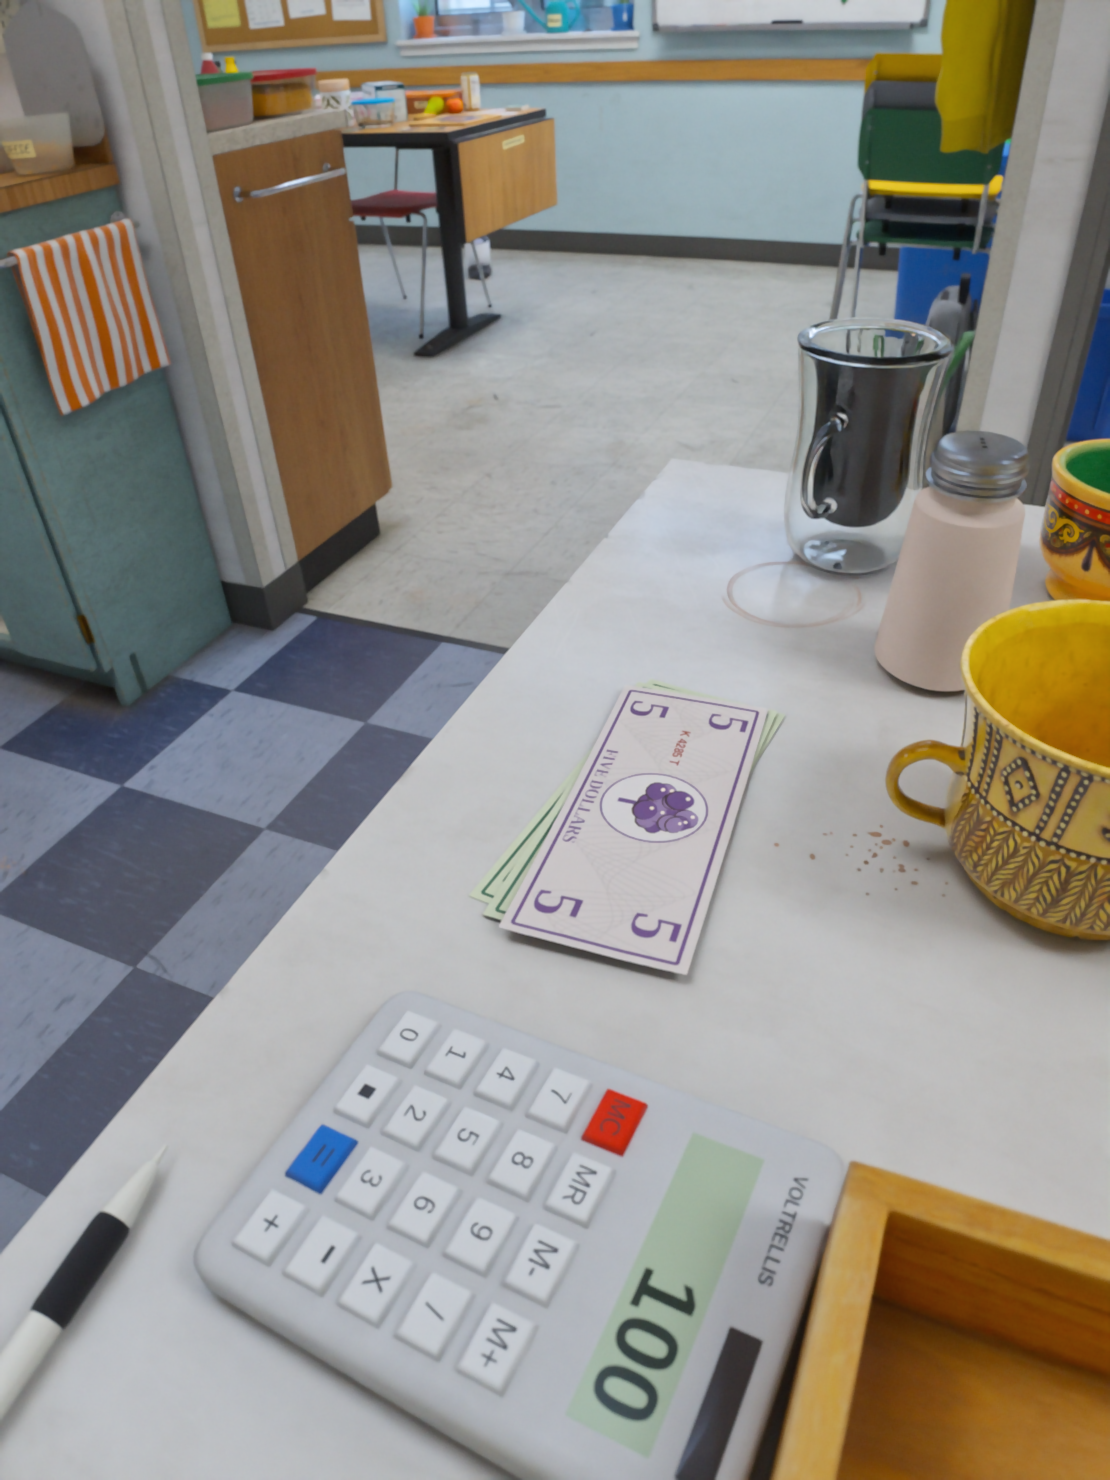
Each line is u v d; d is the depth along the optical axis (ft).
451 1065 0.925
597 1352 0.716
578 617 1.675
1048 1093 0.932
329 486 7.066
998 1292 0.692
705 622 1.646
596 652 1.585
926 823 1.239
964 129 5.586
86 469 5.410
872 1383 0.710
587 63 14.395
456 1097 0.906
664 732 1.389
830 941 1.095
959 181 8.651
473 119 10.473
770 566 1.793
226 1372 0.765
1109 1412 0.684
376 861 1.225
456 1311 0.742
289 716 5.940
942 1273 0.706
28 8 4.615
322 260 6.429
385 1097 0.905
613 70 14.317
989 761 1.024
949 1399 0.699
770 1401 0.683
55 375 4.894
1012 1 5.397
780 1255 0.762
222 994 1.069
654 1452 0.660
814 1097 0.942
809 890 1.157
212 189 5.354
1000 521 1.297
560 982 1.065
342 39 15.527
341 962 1.099
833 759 1.347
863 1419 0.692
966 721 1.090
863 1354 0.726
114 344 5.141
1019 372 5.838
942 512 1.318
